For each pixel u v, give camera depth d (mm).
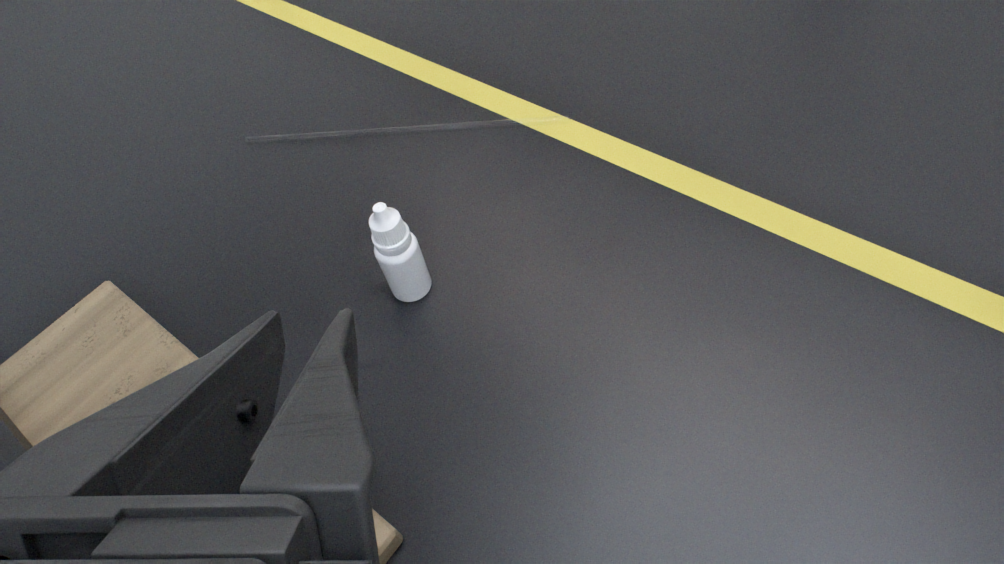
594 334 284
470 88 397
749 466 243
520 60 407
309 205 354
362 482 103
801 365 264
